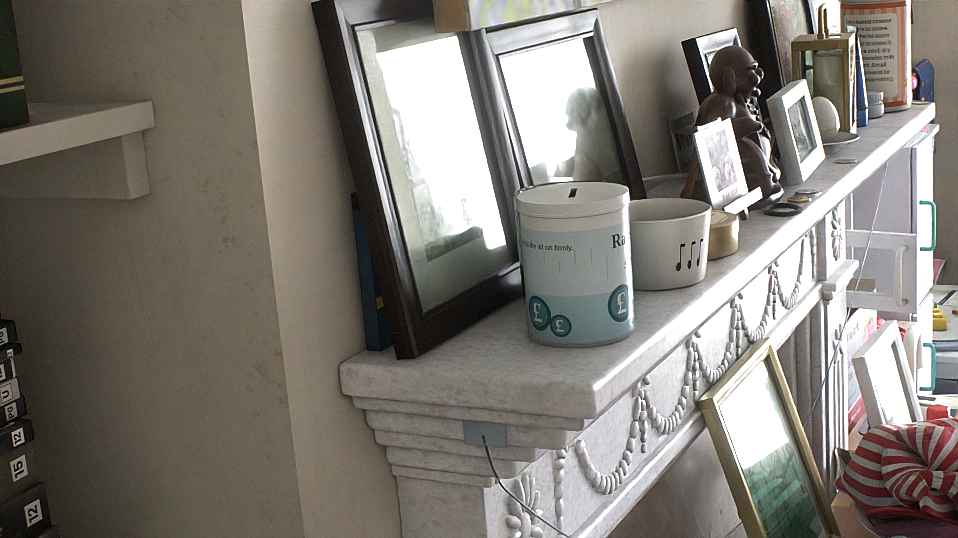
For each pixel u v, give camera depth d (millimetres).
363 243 933
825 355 1896
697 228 1037
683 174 1467
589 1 1153
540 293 923
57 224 942
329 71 894
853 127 1653
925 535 1400
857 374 1680
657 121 1465
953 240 4339
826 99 1563
